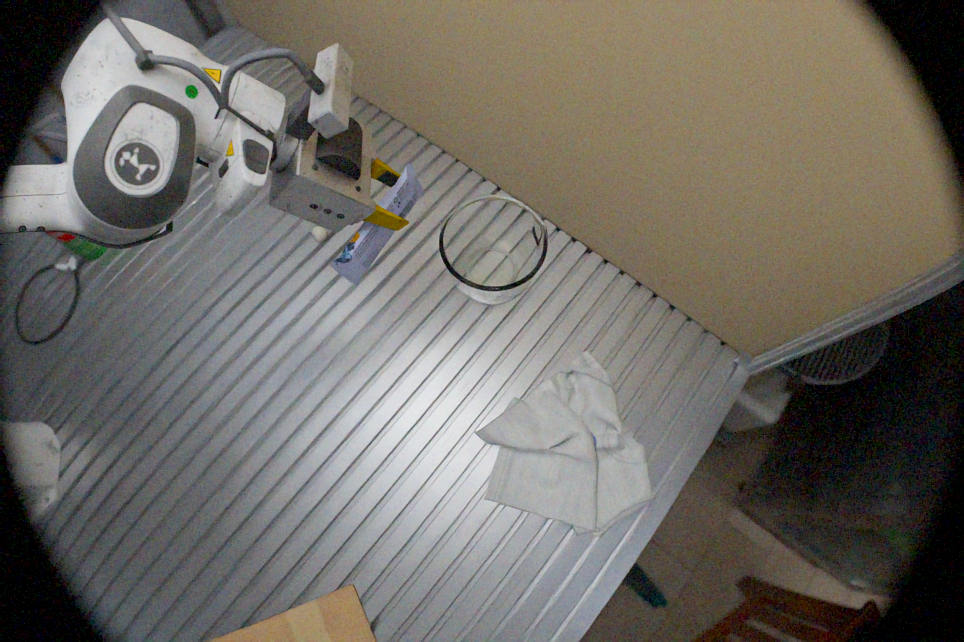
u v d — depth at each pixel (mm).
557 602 573
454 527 618
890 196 345
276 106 376
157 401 662
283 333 715
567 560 592
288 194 413
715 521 1432
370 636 553
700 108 420
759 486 1283
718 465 1497
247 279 735
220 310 716
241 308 717
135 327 705
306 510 612
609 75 463
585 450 605
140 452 634
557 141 603
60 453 639
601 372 673
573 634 559
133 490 614
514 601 574
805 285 496
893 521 751
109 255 753
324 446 643
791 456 1231
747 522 1429
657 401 669
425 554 594
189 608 560
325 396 669
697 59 382
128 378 674
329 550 594
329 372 681
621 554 594
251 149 357
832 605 942
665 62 407
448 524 608
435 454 640
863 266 419
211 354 695
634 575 1107
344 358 689
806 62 317
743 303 599
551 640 566
